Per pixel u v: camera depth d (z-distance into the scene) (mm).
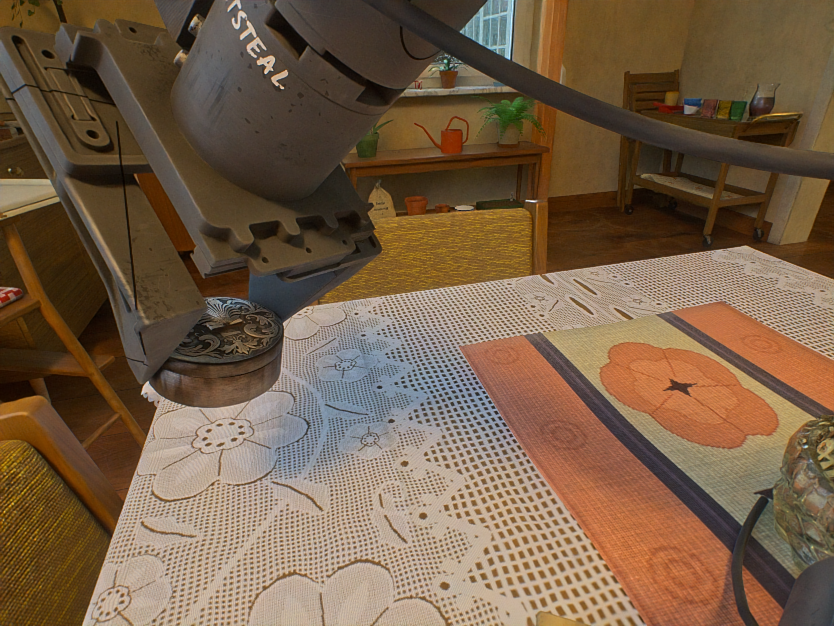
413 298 590
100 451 1417
